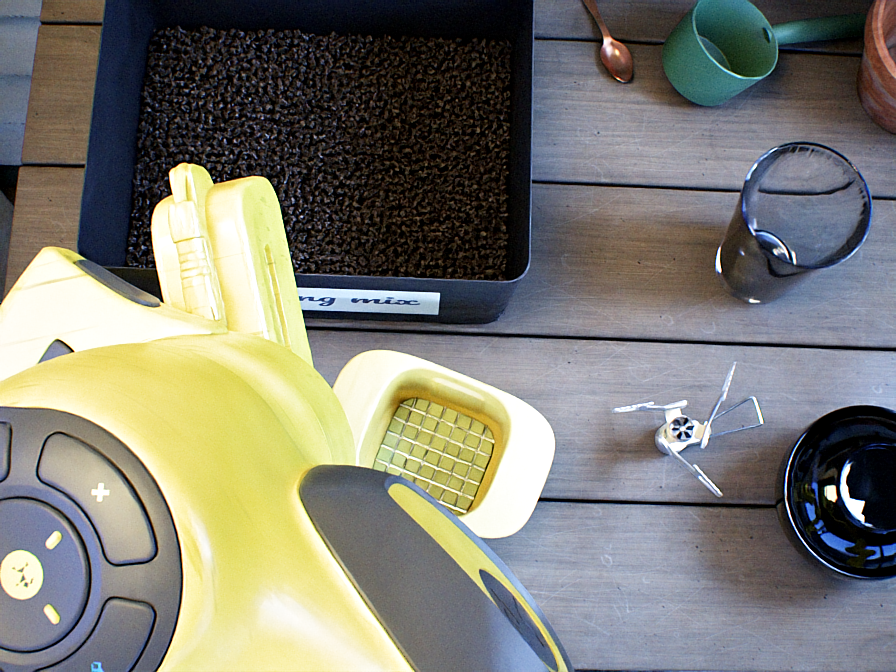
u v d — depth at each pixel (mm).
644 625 968
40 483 272
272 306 486
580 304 1024
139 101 1012
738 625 969
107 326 415
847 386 1013
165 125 1008
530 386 1008
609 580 975
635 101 1064
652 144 1055
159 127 1015
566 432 1000
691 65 1011
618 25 1079
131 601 267
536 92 1064
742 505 1000
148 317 411
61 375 293
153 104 1016
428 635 307
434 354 1012
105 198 933
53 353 418
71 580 269
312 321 1016
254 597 283
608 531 984
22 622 271
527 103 925
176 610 268
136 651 267
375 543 315
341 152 1016
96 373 297
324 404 417
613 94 1065
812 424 930
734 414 1006
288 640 287
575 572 976
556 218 1039
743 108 1064
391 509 323
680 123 1060
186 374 323
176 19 1021
